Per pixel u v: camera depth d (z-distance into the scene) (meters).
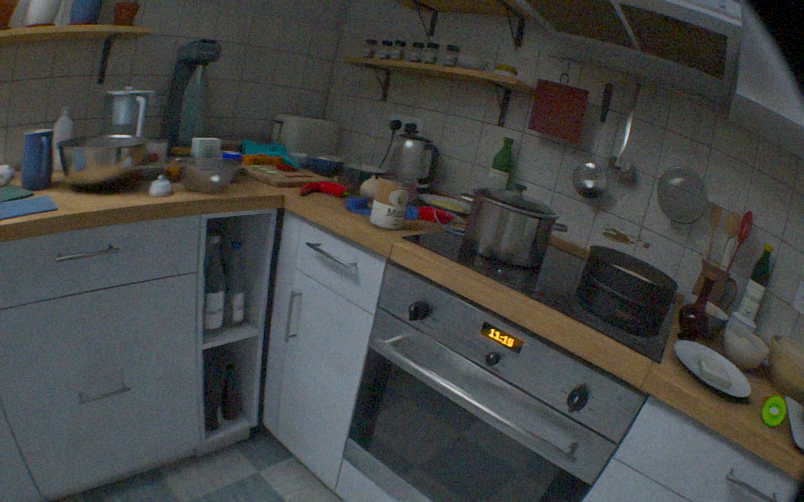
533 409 0.757
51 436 0.857
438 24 1.373
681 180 0.935
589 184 1.079
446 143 1.459
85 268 0.814
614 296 0.868
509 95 1.252
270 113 1.650
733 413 0.475
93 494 1.053
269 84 1.581
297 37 1.559
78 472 0.951
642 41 0.808
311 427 1.258
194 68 1.209
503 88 1.227
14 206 0.687
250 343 1.339
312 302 1.149
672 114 0.906
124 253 0.877
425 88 1.469
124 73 1.143
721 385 0.542
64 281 0.782
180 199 0.925
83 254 0.770
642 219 1.044
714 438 0.504
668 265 1.008
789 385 0.531
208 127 1.482
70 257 0.747
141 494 1.131
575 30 0.970
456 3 1.193
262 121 1.641
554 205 1.234
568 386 0.702
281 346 1.290
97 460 0.994
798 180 0.648
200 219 1.001
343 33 1.689
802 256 0.677
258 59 1.491
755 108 0.559
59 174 1.001
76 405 0.898
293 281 1.192
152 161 1.048
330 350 1.131
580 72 1.073
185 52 1.129
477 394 0.841
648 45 0.814
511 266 0.903
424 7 1.328
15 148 0.959
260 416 1.638
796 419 0.432
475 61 1.190
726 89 0.760
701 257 0.929
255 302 1.275
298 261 1.162
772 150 0.696
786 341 0.578
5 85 0.833
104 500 1.051
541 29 1.122
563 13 0.865
